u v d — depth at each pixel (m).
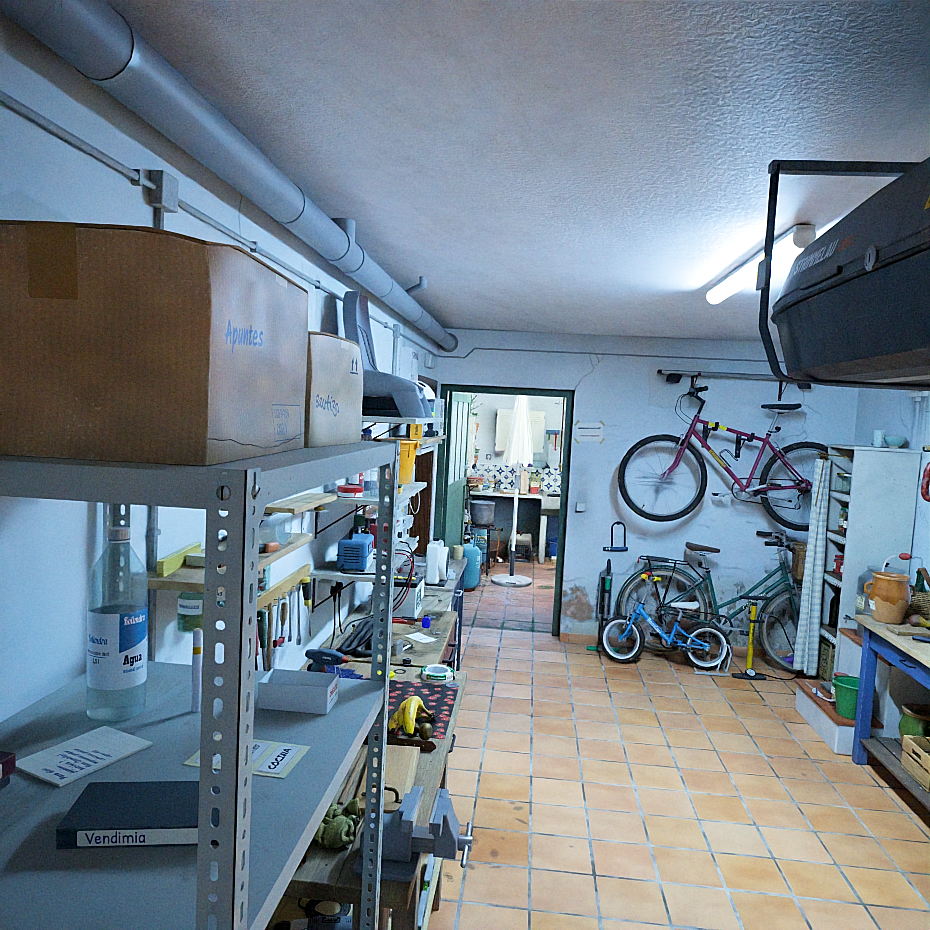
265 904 0.778
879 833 3.471
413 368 4.472
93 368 0.714
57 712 1.204
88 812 0.878
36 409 0.719
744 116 1.611
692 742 4.352
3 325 0.713
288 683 1.323
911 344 0.962
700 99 1.538
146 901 0.767
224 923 0.679
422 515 6.127
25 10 1.011
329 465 0.917
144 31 1.367
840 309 1.149
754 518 5.939
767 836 3.396
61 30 1.071
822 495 5.168
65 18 1.057
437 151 1.931
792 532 5.918
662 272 3.344
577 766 3.979
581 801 3.620
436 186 2.236
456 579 4.378
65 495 0.666
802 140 1.728
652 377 5.935
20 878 0.792
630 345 5.933
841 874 3.138
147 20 1.326
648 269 3.295
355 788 1.895
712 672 5.593
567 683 5.205
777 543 5.383
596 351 5.962
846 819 3.581
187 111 1.408
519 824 3.389
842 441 5.830
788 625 5.974
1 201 1.128
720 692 5.186
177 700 1.276
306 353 1.052
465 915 2.759
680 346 5.896
